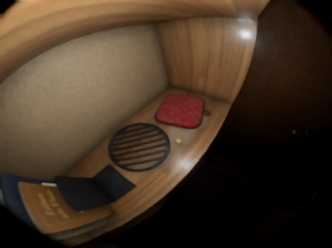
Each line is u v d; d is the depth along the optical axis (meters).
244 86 0.357
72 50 0.131
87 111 0.229
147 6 0.061
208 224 0.312
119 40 0.190
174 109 0.334
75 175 0.212
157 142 0.277
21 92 0.089
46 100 0.139
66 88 0.164
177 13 0.107
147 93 0.376
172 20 0.184
